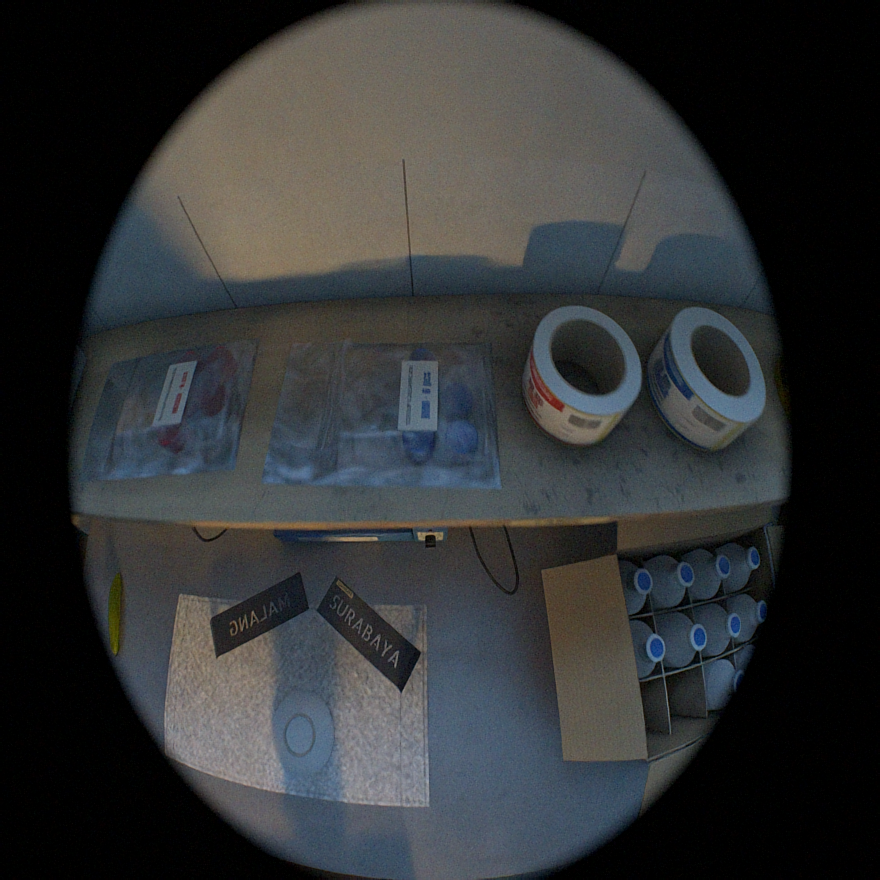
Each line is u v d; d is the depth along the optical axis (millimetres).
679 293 400
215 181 289
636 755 412
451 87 243
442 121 264
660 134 253
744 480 307
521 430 337
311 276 388
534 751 630
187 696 669
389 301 411
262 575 782
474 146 280
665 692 490
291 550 805
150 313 412
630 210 319
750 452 319
